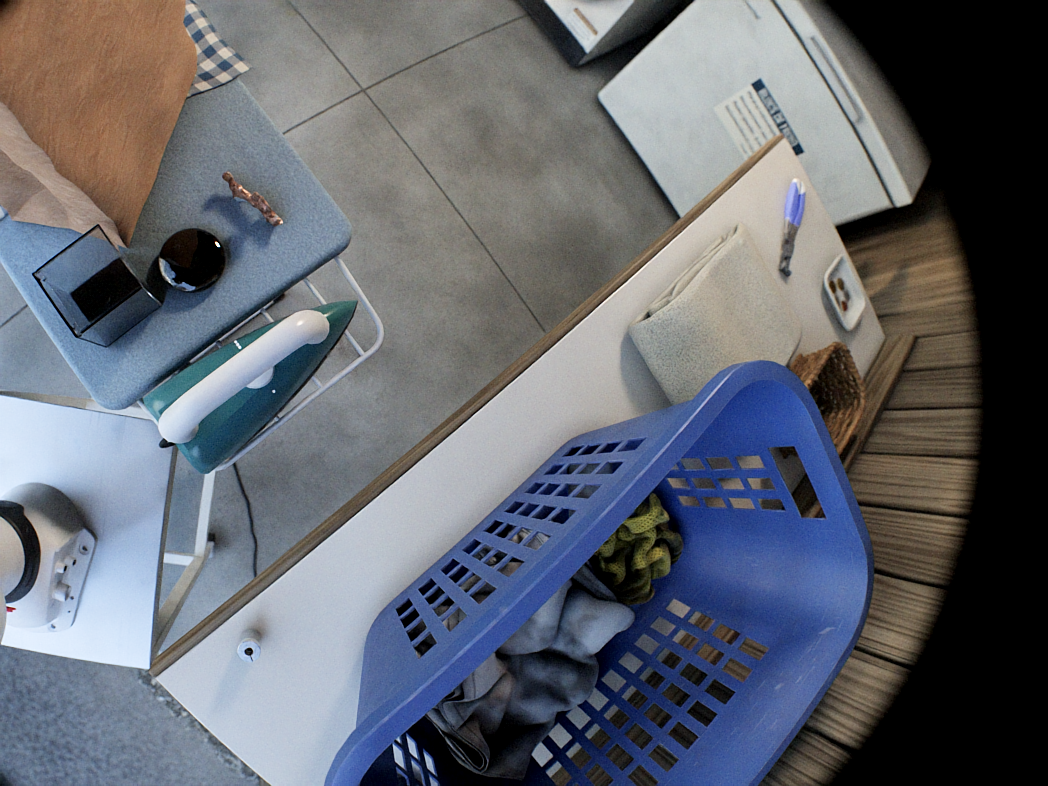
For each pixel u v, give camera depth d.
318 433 1.432
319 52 1.482
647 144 1.694
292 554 0.542
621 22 1.497
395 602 0.548
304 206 0.578
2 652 1.154
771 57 1.127
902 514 0.571
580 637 0.539
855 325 0.838
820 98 1.091
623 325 0.671
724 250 0.659
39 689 1.175
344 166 1.488
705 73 1.326
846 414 0.724
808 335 0.789
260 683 0.522
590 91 1.761
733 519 0.573
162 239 0.532
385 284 1.505
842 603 0.452
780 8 1.024
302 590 0.541
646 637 0.662
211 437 0.487
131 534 0.643
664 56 1.395
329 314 0.532
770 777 0.431
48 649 0.599
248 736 0.514
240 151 0.560
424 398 1.521
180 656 0.501
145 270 0.526
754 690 0.455
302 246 0.575
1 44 0.207
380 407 1.484
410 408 1.508
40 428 0.616
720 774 0.404
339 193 1.480
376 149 1.518
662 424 0.441
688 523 0.648
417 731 0.556
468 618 0.383
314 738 0.534
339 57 1.499
